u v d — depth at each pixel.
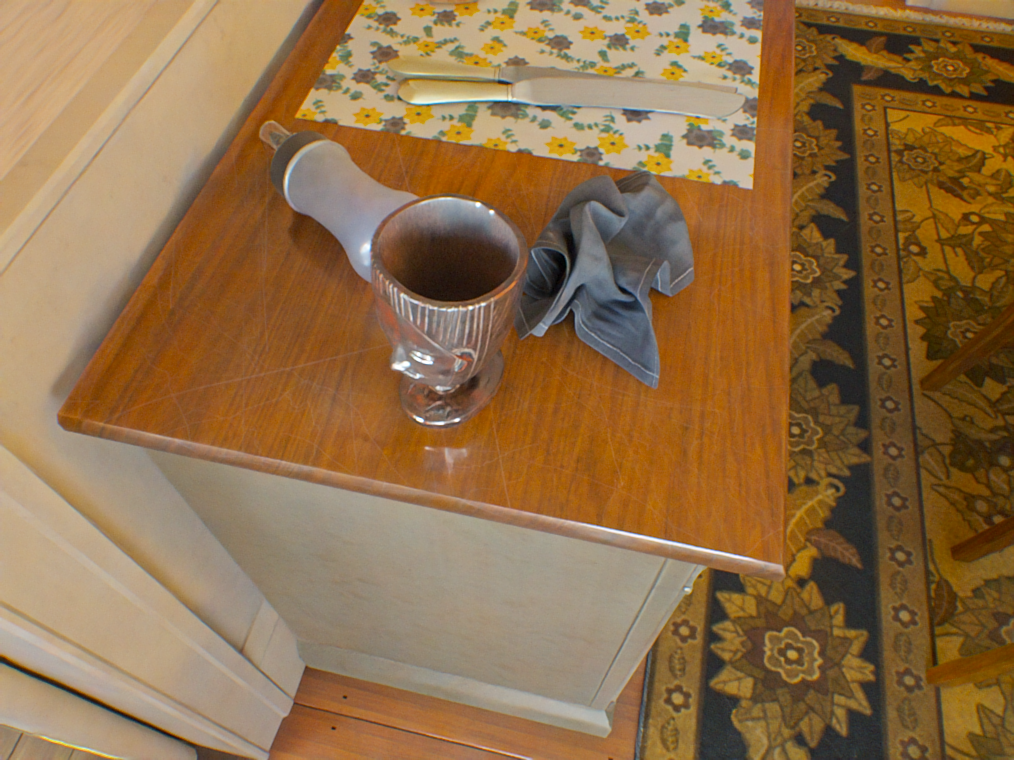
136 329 0.543
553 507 0.470
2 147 0.450
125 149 0.538
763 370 0.530
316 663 1.121
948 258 1.639
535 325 0.525
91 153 0.482
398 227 0.434
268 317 0.550
